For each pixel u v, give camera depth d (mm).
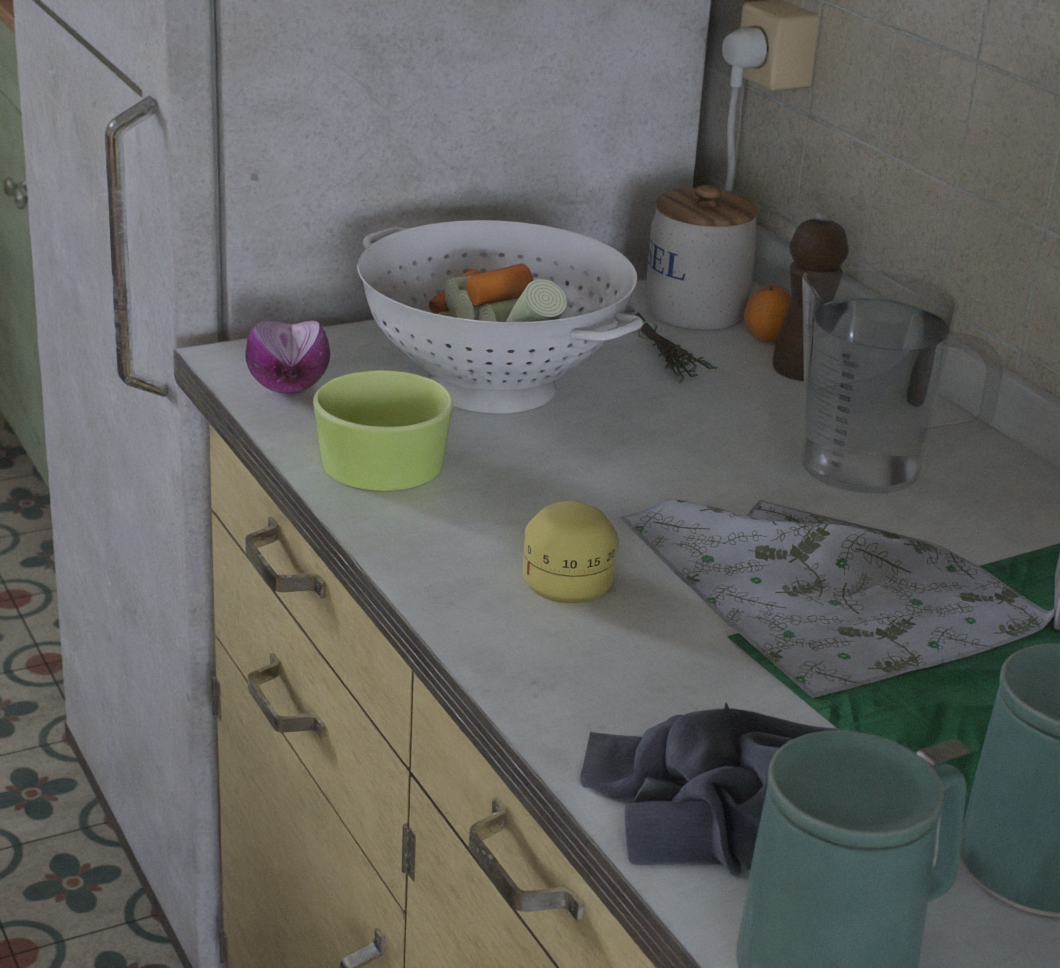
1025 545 1433
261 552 1655
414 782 1417
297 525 1461
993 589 1367
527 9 1746
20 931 2277
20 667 2779
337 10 1660
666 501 1447
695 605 1331
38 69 2017
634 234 1915
